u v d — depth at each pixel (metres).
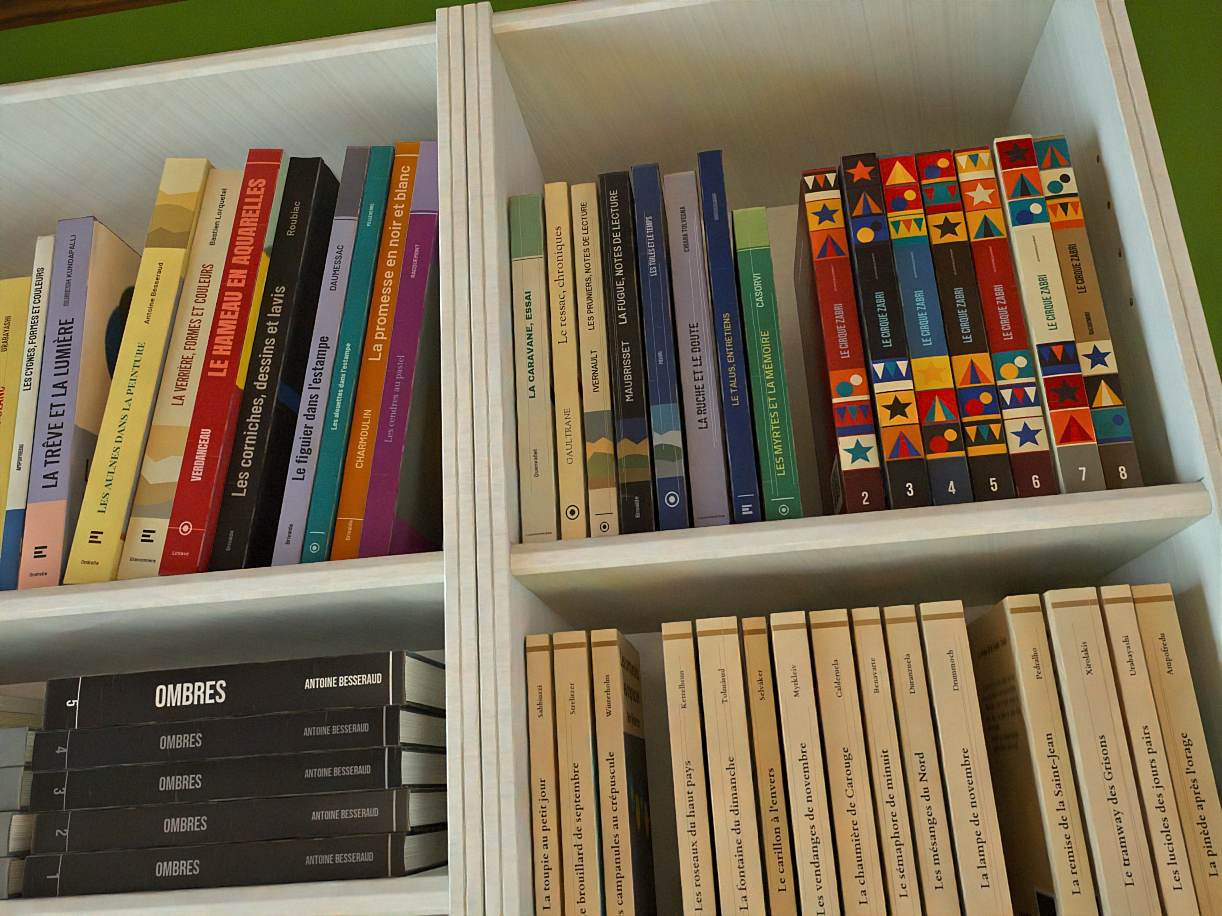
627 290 0.632
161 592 0.595
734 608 0.731
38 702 0.664
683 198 0.651
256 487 0.636
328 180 0.712
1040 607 0.556
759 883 0.527
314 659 0.590
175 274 0.681
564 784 0.559
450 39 0.677
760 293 0.620
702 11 0.676
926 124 0.809
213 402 0.645
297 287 0.674
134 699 0.597
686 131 0.798
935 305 0.608
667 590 0.648
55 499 0.646
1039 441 0.581
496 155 0.652
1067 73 0.677
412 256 0.662
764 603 0.718
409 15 1.037
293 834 0.565
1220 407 0.544
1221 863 0.509
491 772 0.538
